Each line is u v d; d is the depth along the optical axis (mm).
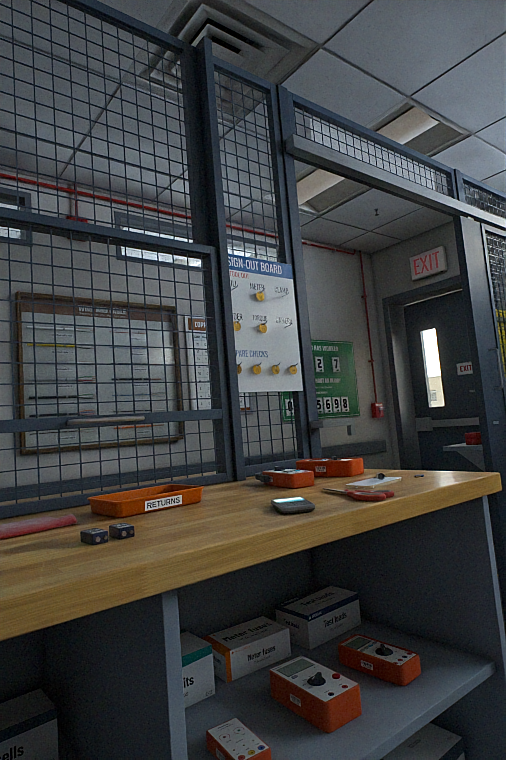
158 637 686
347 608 1432
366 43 2034
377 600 1466
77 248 2953
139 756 734
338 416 4119
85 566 629
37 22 1805
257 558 734
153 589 630
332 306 4274
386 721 987
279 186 1818
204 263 1588
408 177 2425
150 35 1560
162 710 676
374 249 4563
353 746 920
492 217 2721
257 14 1856
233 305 1596
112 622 817
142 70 2115
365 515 890
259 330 1649
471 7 1894
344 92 2329
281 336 1705
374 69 2191
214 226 1565
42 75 2067
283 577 1604
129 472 2942
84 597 578
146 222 3258
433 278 4171
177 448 3182
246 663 1220
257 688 1150
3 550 764
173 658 676
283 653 1285
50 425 1176
